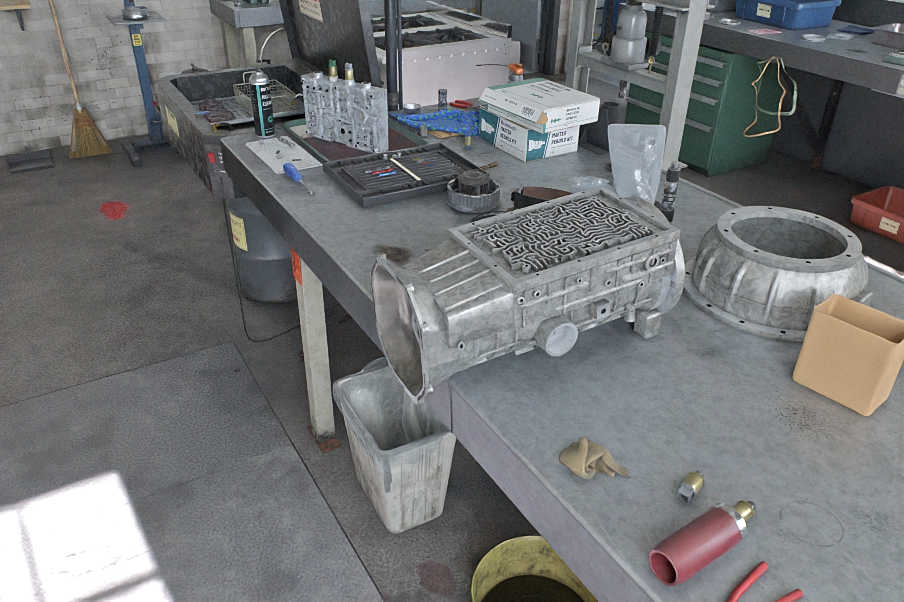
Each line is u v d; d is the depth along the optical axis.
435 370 1.276
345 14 2.802
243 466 2.437
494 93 2.360
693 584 0.994
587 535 1.081
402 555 2.139
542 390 1.348
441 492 2.197
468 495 2.344
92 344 3.020
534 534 2.214
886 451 1.224
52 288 3.397
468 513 2.280
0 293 3.352
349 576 2.074
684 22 2.430
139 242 3.807
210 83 3.280
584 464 1.141
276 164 2.275
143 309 3.256
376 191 2.075
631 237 1.354
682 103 2.586
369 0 5.007
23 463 2.432
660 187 2.187
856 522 1.092
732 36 4.241
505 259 1.314
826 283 1.474
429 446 2.046
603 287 1.332
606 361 1.429
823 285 1.473
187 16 5.028
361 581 2.061
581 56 2.916
